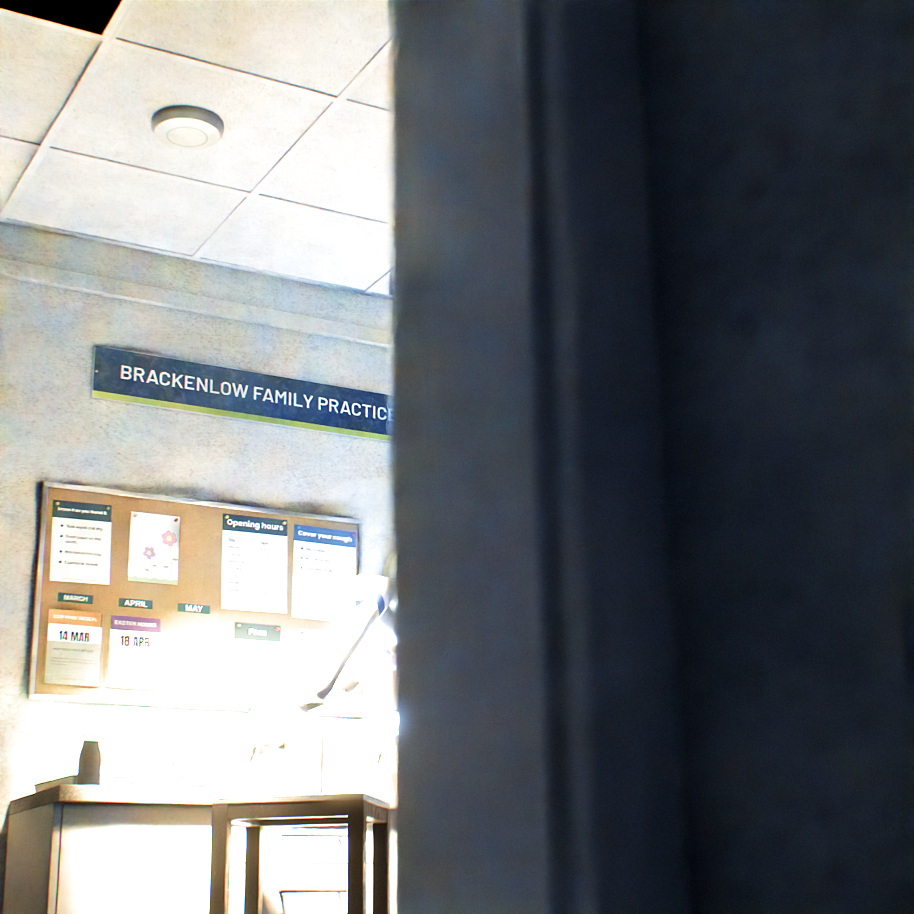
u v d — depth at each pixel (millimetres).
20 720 4189
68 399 4507
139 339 4672
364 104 3951
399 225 584
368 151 4199
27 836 3907
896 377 397
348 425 4948
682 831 447
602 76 514
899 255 402
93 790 3741
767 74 461
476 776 477
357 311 5091
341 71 3804
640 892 435
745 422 448
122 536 4461
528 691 457
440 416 532
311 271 4953
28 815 3927
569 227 489
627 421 479
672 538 472
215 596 4554
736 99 474
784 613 422
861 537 400
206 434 4697
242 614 4581
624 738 446
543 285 492
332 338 5014
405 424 556
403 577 540
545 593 460
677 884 441
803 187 440
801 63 448
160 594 4470
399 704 530
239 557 4624
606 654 451
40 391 4471
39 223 4583
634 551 466
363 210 4542
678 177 495
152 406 4626
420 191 571
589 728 441
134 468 4551
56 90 3864
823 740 402
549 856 437
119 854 3770
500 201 515
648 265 501
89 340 4590
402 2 610
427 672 515
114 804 3829
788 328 437
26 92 3870
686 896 442
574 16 515
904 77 409
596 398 475
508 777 461
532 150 505
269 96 3912
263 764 4119
